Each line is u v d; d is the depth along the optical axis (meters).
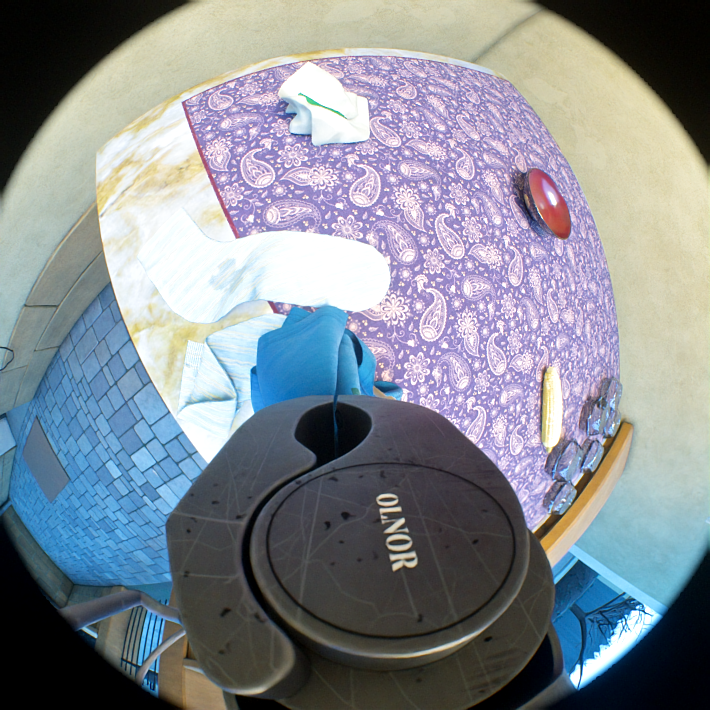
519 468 0.431
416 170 0.287
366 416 0.081
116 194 0.172
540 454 0.450
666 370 0.388
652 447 0.483
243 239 0.245
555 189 0.318
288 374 0.199
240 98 0.195
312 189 0.258
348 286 0.285
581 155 0.361
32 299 0.242
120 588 0.672
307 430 0.082
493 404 0.375
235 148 0.218
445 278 0.320
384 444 0.058
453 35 0.211
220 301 0.247
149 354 0.233
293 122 0.213
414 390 0.330
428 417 0.074
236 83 0.182
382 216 0.286
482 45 0.236
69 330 0.599
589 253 0.433
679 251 0.202
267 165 0.237
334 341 0.212
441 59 0.254
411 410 0.082
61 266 0.321
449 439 0.059
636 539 0.492
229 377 0.262
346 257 0.280
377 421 0.072
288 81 0.167
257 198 0.242
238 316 0.261
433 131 0.283
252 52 0.189
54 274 0.306
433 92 0.269
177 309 0.236
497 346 0.361
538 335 0.388
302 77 0.167
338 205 0.270
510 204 0.338
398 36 0.236
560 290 0.398
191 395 0.253
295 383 0.186
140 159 0.172
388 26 0.190
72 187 0.171
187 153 0.199
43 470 0.494
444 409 0.348
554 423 0.384
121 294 0.209
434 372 0.334
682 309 0.263
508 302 0.357
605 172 0.324
